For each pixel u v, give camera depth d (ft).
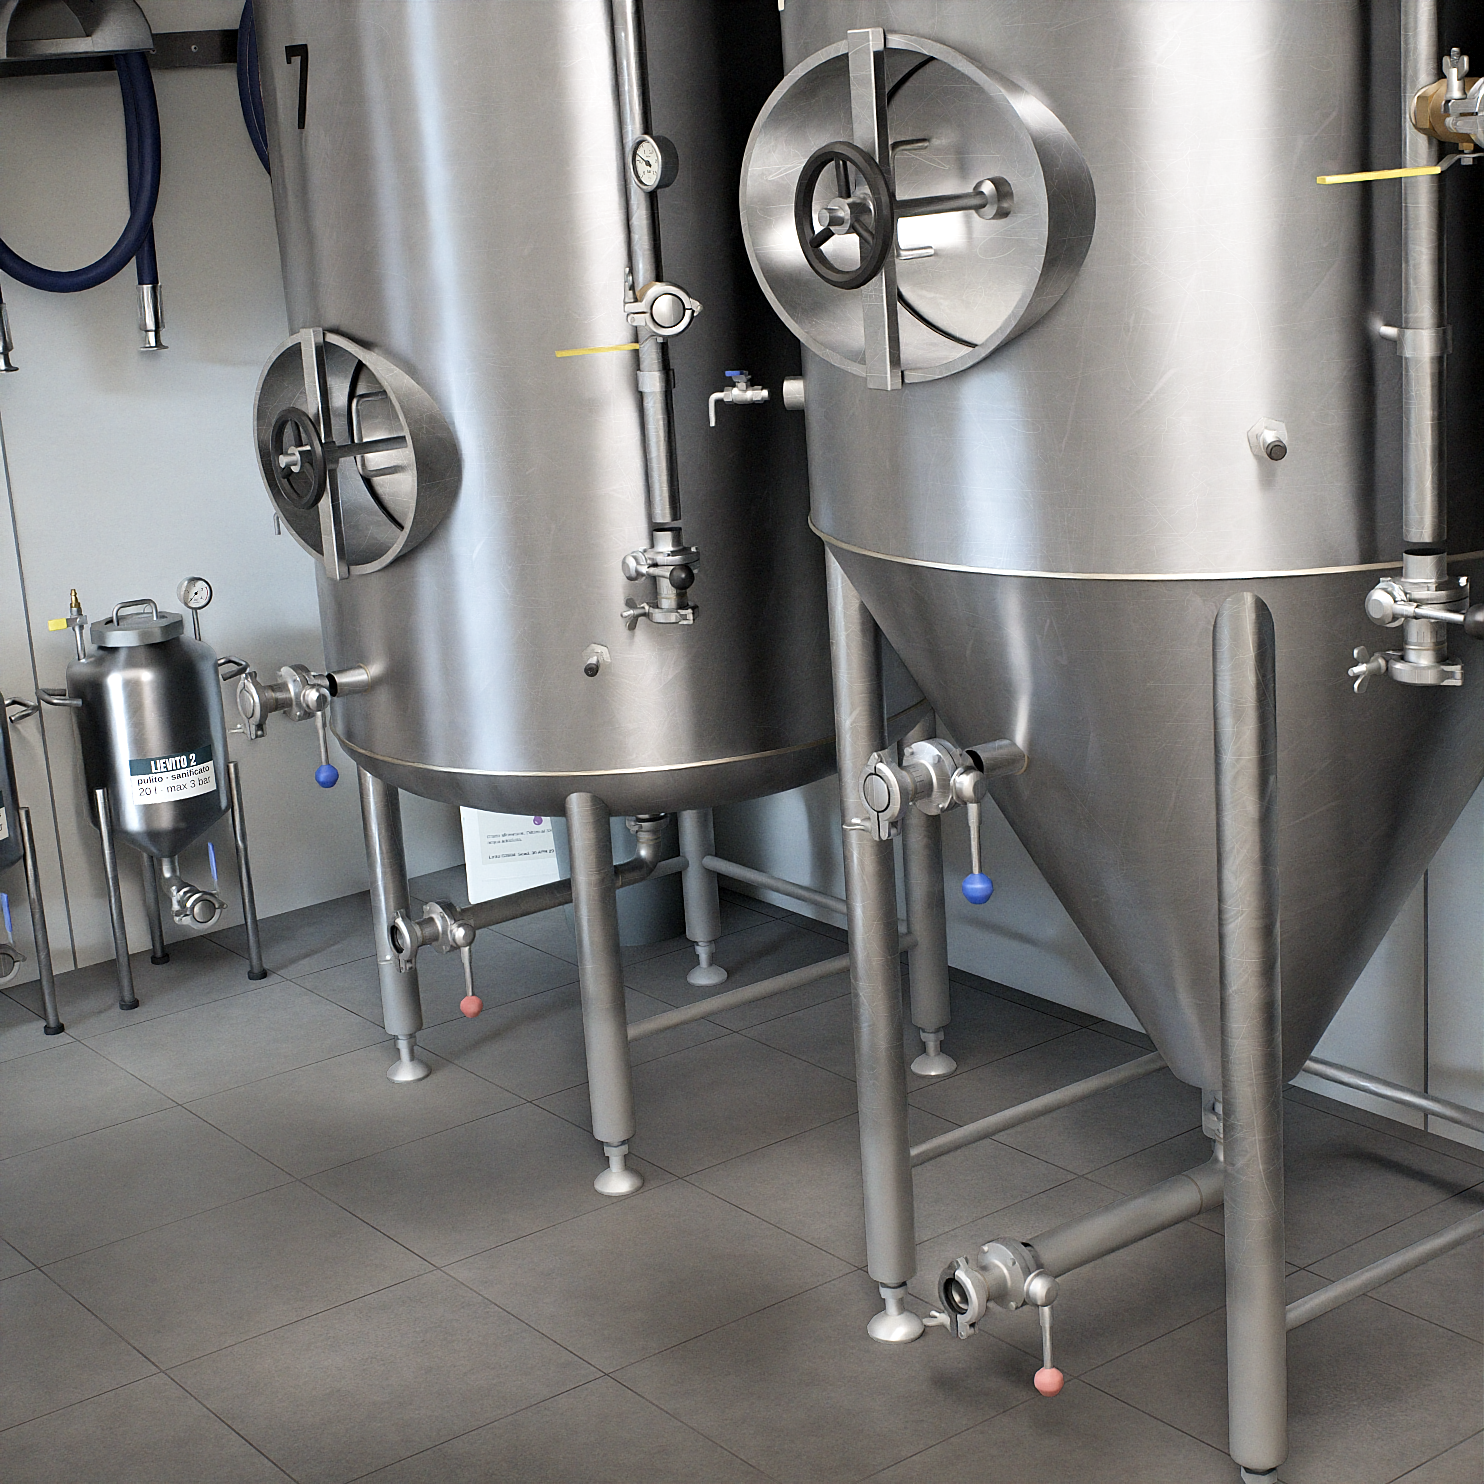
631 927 15.299
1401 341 7.529
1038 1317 10.528
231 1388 10.406
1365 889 9.117
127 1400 10.367
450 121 10.784
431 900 16.455
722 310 11.006
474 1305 10.970
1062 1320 10.490
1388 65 7.626
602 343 10.930
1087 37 7.715
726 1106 12.881
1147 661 8.328
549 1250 11.436
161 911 15.899
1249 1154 8.528
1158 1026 9.715
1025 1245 9.569
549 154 10.736
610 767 11.397
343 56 10.968
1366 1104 12.298
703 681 11.347
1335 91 7.626
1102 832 9.015
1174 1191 9.838
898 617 8.978
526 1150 12.519
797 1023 13.923
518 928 15.796
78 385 15.034
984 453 8.243
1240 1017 8.416
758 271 8.855
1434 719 8.582
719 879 16.332
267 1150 12.733
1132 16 7.649
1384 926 9.445
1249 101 7.640
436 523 11.306
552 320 10.912
